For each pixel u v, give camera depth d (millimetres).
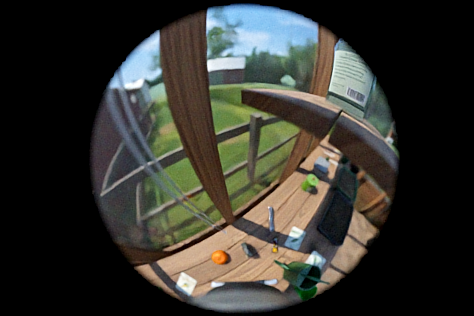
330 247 297
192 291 160
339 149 52
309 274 193
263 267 291
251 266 298
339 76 66
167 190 63
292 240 377
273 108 85
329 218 398
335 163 778
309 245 341
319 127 59
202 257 314
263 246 371
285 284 207
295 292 157
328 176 670
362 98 54
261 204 540
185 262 275
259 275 261
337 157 849
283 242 378
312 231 396
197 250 337
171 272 210
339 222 364
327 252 282
